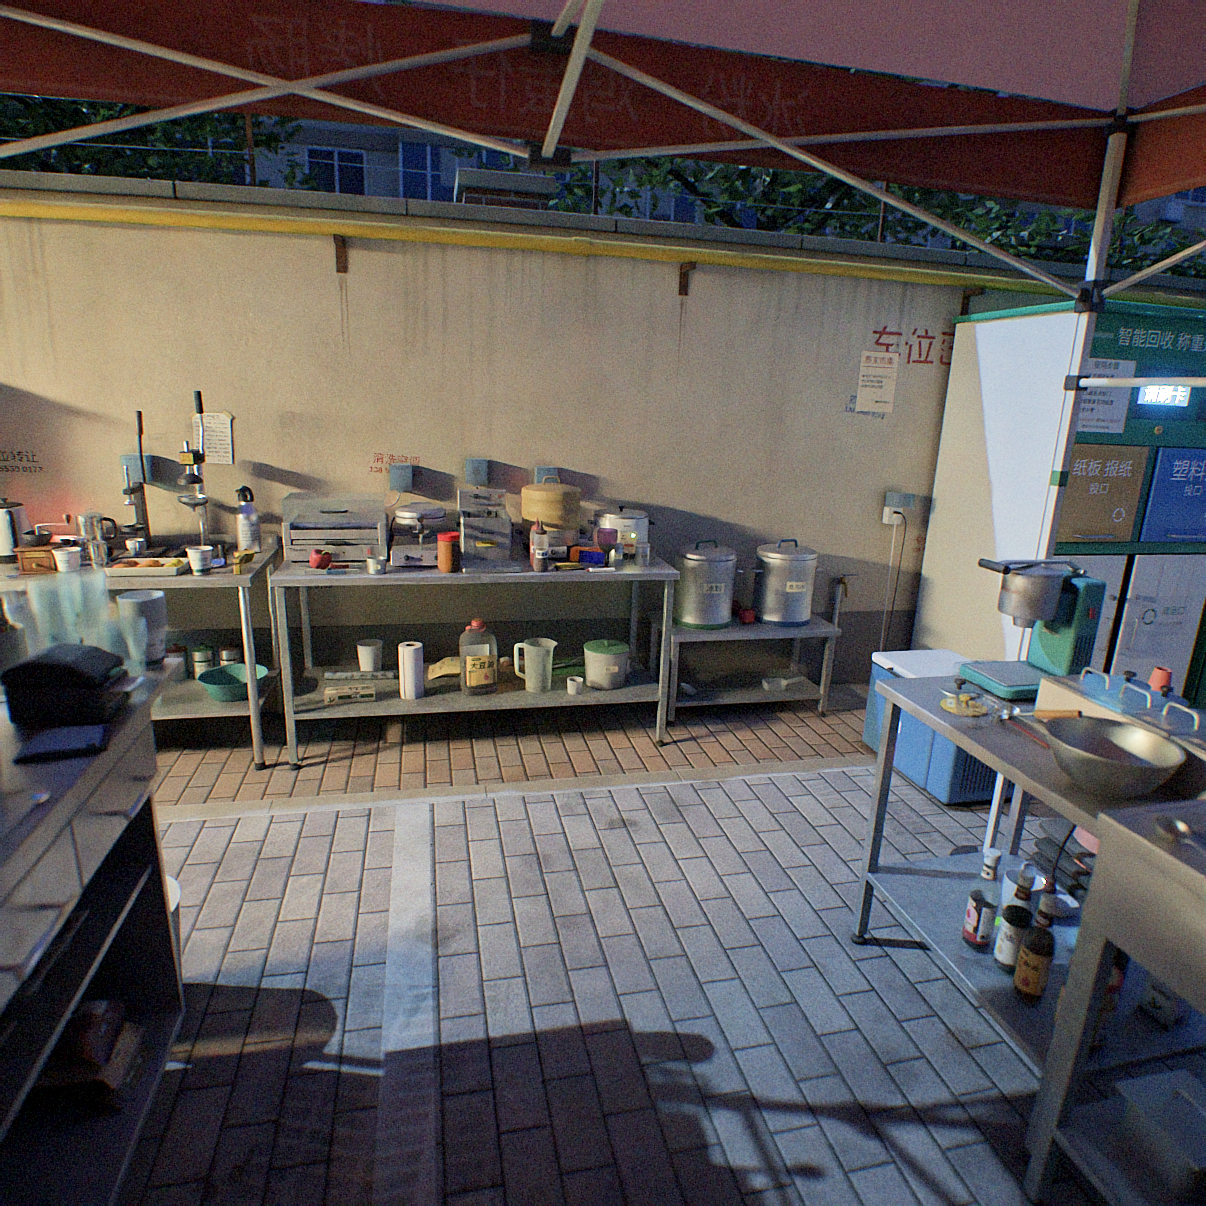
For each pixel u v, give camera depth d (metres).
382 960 2.064
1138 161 1.882
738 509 3.866
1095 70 1.762
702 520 3.839
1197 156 1.730
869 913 2.172
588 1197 1.460
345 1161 1.509
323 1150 1.529
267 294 3.151
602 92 1.653
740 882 2.467
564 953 2.120
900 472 4.014
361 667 3.492
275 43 1.494
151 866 1.587
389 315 3.276
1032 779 1.491
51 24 1.374
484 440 3.502
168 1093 1.636
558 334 3.451
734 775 3.175
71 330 3.027
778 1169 1.527
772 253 3.566
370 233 3.085
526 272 3.352
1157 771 1.340
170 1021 1.658
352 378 3.309
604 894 2.382
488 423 3.486
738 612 3.716
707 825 2.795
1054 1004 1.663
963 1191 1.489
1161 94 1.798
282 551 3.434
